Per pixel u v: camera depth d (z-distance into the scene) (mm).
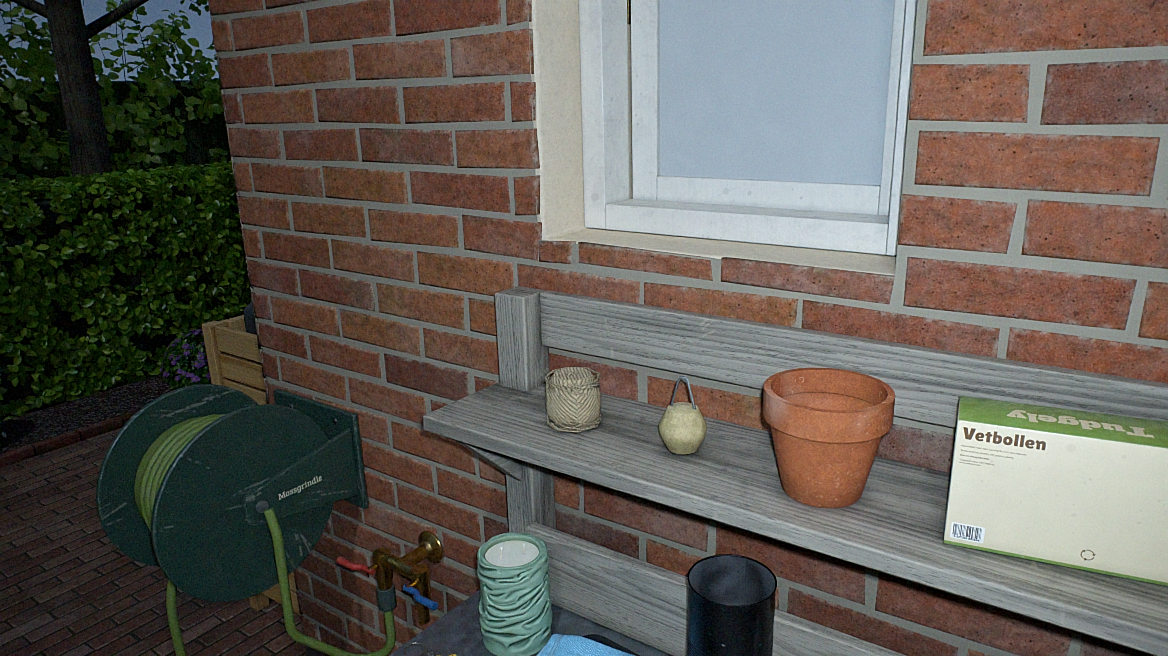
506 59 1090
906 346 853
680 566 1134
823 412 750
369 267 1373
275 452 1396
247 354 2240
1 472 3617
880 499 817
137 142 13976
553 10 1094
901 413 866
